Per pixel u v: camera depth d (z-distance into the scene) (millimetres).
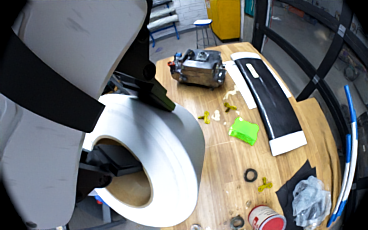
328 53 350
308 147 242
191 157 75
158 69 598
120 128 78
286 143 260
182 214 74
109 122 81
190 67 350
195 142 102
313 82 642
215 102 414
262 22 1047
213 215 240
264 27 1065
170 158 72
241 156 306
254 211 202
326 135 400
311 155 226
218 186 281
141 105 74
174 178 72
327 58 382
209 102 420
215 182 288
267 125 310
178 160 71
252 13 1151
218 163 313
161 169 73
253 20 1184
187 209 73
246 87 411
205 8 2139
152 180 75
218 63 329
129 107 76
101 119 83
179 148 70
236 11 1452
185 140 81
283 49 923
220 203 254
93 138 87
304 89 797
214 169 308
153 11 2071
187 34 2655
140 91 65
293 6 441
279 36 892
